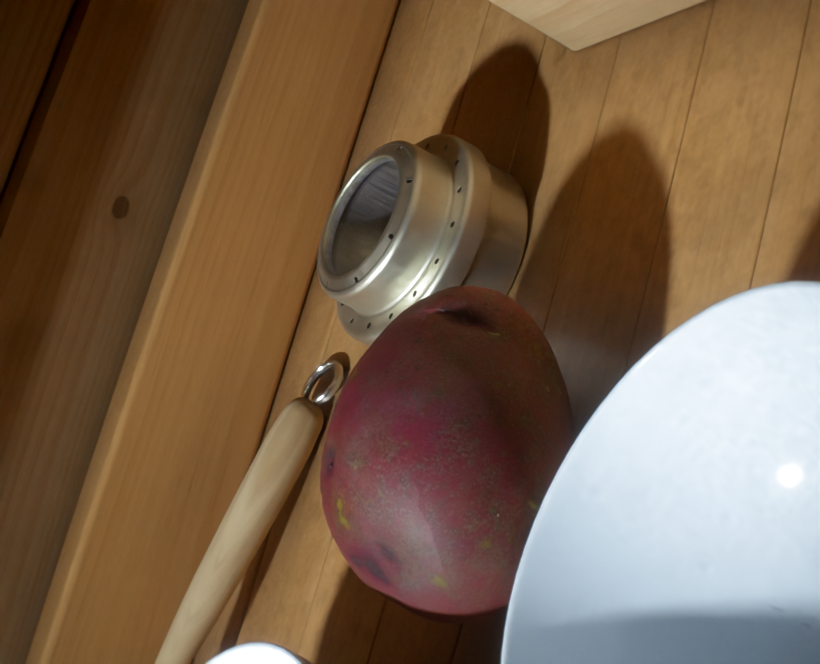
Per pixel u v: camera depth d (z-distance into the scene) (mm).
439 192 542
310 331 650
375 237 585
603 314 500
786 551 375
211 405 636
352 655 536
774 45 483
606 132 538
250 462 642
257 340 649
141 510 617
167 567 619
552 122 567
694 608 379
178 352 632
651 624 379
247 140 658
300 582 581
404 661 511
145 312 639
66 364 632
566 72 572
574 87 564
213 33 680
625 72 542
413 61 672
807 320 348
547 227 544
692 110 504
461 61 638
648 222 500
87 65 650
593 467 379
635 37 546
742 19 501
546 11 551
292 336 658
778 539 376
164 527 621
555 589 377
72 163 642
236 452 639
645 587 381
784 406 368
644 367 370
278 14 671
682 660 375
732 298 353
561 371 506
